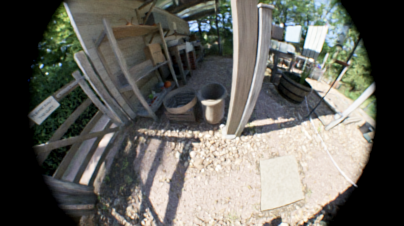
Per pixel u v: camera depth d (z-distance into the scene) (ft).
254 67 1.046
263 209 0.707
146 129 3.255
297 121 2.224
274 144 1.943
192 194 1.399
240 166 1.799
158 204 1.111
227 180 1.585
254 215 0.679
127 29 1.464
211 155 2.215
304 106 2.621
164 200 1.227
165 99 3.085
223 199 1.211
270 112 2.919
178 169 1.966
